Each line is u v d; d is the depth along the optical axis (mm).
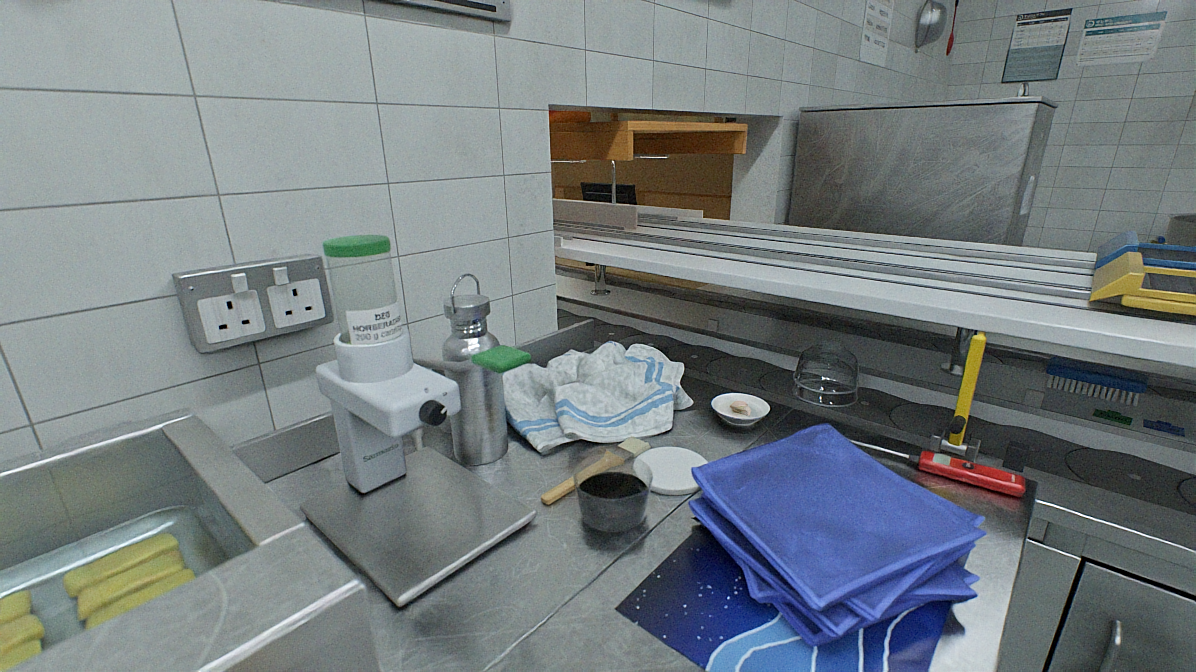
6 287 501
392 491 653
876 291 848
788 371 1134
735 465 592
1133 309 746
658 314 1406
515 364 523
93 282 545
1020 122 1282
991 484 661
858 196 1553
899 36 2193
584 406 835
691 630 479
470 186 847
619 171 4522
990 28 2772
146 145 553
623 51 1036
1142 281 693
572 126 1184
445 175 811
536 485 685
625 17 1021
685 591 520
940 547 479
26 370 522
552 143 1235
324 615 324
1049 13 2614
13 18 471
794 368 1163
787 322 1333
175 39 552
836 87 1828
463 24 782
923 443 834
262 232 647
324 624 325
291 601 325
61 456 483
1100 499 701
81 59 506
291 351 700
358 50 684
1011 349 1212
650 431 796
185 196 585
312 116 661
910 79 2423
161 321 593
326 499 640
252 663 297
